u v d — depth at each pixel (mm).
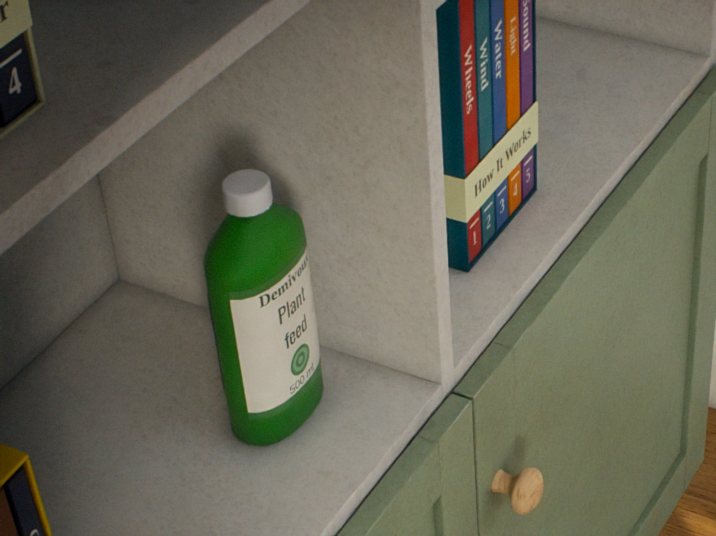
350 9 967
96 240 1198
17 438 1105
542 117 1408
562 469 1410
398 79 985
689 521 1890
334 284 1129
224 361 1050
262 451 1093
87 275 1201
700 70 1472
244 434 1089
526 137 1265
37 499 820
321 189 1076
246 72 1040
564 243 1283
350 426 1111
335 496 1061
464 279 1234
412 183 1035
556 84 1451
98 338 1186
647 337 1526
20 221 690
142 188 1160
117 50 784
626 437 1562
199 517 1047
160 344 1180
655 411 1629
